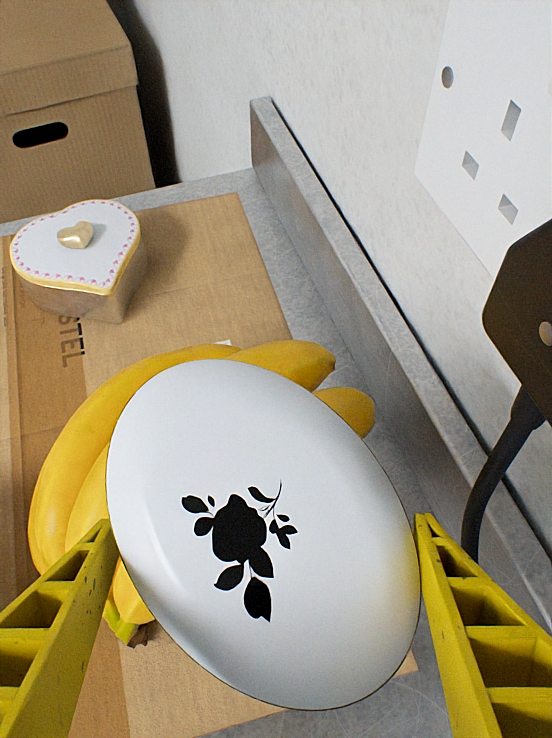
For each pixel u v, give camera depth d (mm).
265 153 471
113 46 882
